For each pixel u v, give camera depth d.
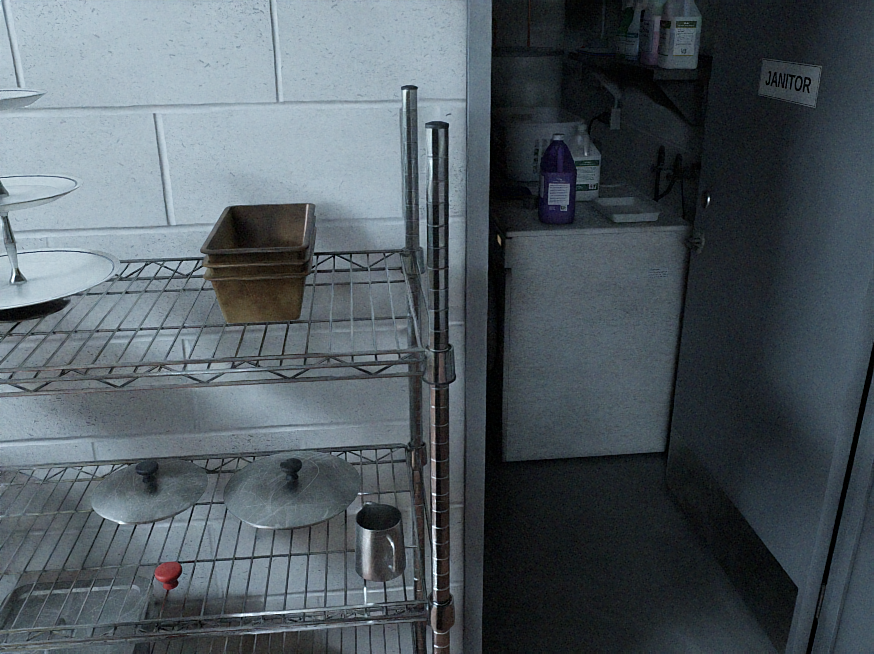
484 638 2.355
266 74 1.290
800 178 2.048
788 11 2.063
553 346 3.055
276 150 1.336
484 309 1.468
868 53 1.750
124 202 1.343
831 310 1.939
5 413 1.461
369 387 1.516
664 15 2.881
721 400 2.568
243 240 1.210
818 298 1.993
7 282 1.096
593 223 2.963
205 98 1.294
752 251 2.320
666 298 3.028
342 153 1.349
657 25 2.977
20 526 1.551
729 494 2.540
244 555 1.628
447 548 1.063
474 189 1.383
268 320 1.041
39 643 1.040
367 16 1.273
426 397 1.536
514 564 2.666
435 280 0.918
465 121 1.350
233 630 1.063
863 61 1.769
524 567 2.651
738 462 2.468
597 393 3.150
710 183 2.575
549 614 2.445
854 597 1.977
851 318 1.860
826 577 2.344
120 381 1.461
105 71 1.264
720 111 2.479
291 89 1.303
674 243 2.949
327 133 1.335
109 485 1.337
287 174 1.353
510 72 4.396
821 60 1.929
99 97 1.277
